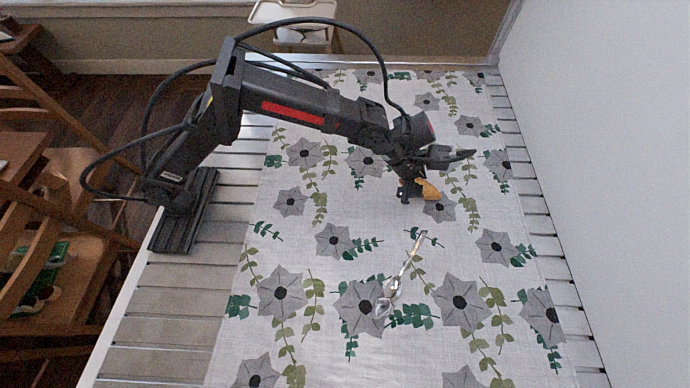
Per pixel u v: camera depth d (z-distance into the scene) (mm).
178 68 2323
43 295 977
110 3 1842
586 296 534
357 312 540
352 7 1882
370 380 483
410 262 590
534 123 716
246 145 766
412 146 484
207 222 659
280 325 530
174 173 487
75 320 991
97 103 2195
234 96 334
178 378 490
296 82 390
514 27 831
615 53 489
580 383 478
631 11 462
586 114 549
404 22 1967
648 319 418
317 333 522
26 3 1850
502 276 572
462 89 872
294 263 592
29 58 2018
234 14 1920
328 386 480
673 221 389
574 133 578
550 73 661
